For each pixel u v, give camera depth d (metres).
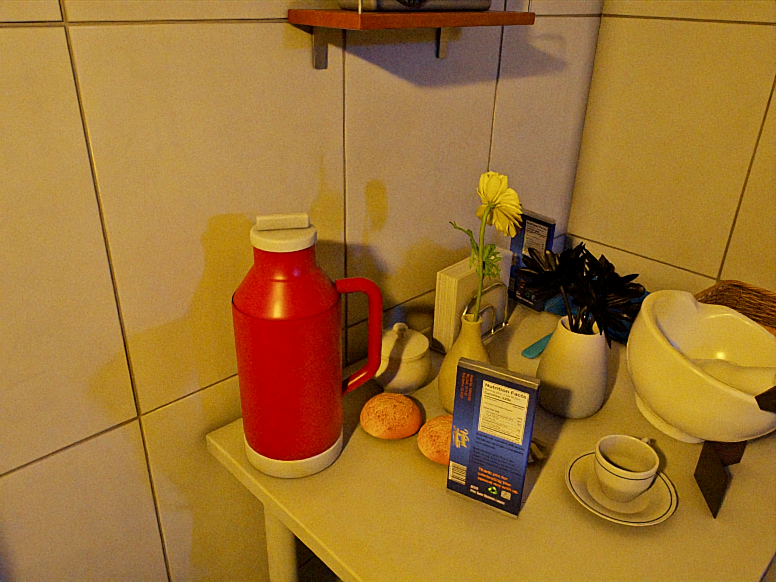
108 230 0.597
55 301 0.584
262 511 0.889
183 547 0.805
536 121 1.046
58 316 0.590
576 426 0.785
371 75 0.762
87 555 0.704
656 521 0.629
